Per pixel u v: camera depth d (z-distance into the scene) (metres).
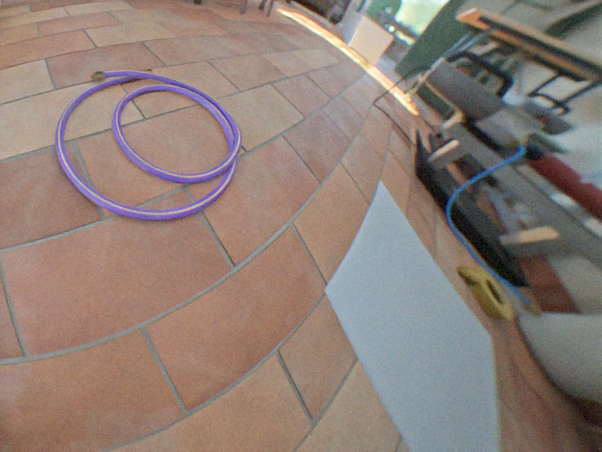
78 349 0.172
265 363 0.130
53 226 0.277
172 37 0.673
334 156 0.355
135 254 0.254
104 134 0.388
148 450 0.072
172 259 0.248
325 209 0.273
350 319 0.127
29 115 0.416
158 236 0.270
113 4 0.894
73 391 0.130
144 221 0.285
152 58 0.569
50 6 0.879
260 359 0.136
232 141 0.364
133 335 0.184
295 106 0.469
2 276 0.226
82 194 0.311
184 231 0.274
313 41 0.930
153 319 0.199
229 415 0.090
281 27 0.971
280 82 0.542
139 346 0.174
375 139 0.395
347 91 0.575
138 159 0.337
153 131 0.395
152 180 0.329
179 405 0.113
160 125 0.406
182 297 0.213
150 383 0.138
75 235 0.269
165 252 0.255
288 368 0.114
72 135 0.385
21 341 0.171
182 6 0.946
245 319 0.182
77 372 0.149
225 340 0.167
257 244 0.251
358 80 0.684
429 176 0.225
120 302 0.212
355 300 0.144
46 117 0.413
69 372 0.148
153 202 0.308
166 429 0.090
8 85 0.480
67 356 0.163
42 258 0.246
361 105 0.520
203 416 0.096
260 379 0.115
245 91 0.499
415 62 0.886
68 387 0.134
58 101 0.444
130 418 0.105
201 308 0.202
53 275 0.232
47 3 0.915
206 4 1.032
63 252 0.253
